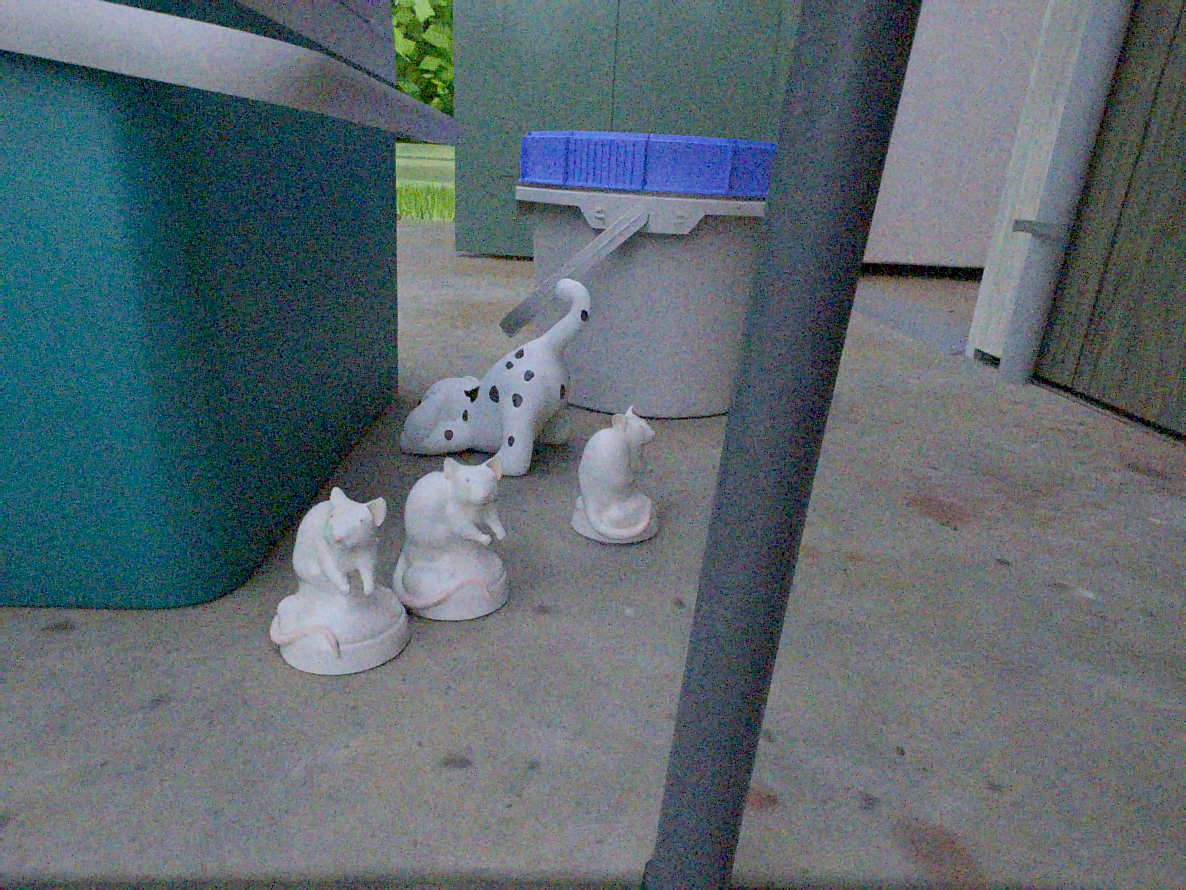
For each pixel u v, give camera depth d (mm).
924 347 1271
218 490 415
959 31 2065
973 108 2127
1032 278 1012
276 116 455
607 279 761
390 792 308
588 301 617
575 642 412
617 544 525
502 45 1996
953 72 2097
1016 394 997
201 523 412
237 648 392
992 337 1137
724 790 227
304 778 313
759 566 203
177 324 376
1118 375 913
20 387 375
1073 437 828
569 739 342
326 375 578
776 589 207
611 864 283
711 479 651
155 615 416
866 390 975
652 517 536
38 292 360
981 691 394
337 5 558
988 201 2208
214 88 323
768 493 197
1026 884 289
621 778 322
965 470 709
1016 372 1048
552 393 637
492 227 2144
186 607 425
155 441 388
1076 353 988
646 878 254
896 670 406
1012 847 302
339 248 593
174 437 391
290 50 332
